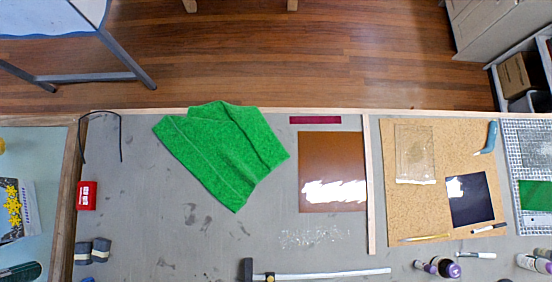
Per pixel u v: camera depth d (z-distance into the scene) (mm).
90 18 1044
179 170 819
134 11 1994
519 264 737
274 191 807
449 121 854
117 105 1813
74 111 1803
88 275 741
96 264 749
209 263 758
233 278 749
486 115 867
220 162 821
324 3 2009
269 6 1997
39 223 806
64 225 811
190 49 1910
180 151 822
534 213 776
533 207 778
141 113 859
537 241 769
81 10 985
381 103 1827
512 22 1437
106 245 740
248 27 1952
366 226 784
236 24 1958
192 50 1908
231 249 768
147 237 772
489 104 1837
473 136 843
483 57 1843
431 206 791
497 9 1413
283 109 864
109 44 1250
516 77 1626
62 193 835
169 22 1965
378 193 807
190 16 1976
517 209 788
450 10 1855
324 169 822
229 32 1942
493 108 1831
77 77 1626
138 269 749
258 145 822
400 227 777
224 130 829
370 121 857
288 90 1841
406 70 1887
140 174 814
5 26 1039
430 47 1936
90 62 1892
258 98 1827
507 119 850
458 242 770
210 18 1971
